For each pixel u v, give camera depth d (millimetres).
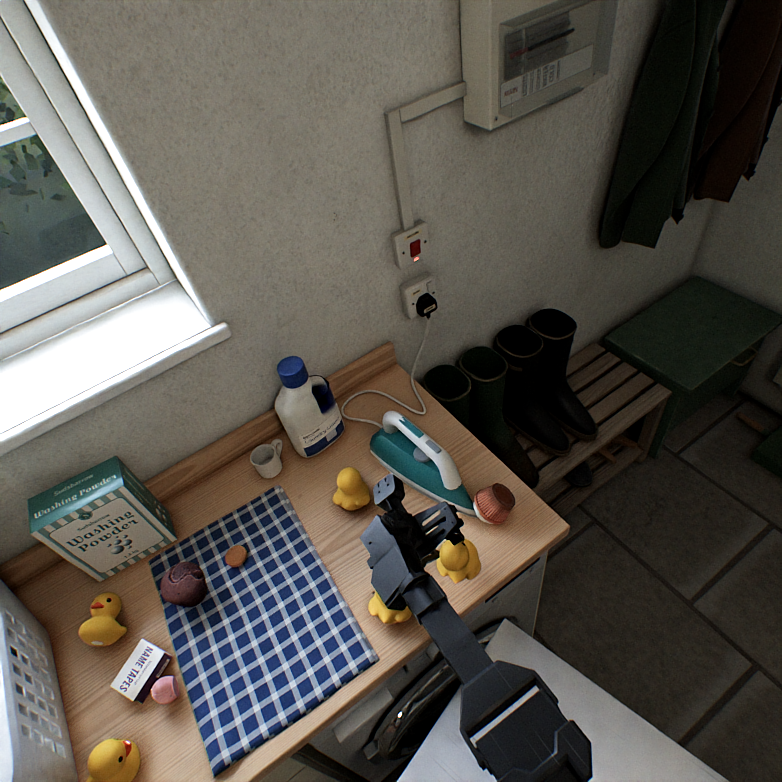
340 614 961
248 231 957
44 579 1105
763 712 1500
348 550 1047
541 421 1665
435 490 1064
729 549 1814
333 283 1136
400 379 1339
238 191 905
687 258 2046
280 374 1052
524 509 1050
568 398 1698
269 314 1088
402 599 684
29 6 760
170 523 1134
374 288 1211
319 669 904
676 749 834
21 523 1039
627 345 1902
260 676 911
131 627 1007
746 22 1285
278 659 926
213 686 912
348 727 959
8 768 650
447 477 1011
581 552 1883
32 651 1000
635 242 1477
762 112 1384
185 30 734
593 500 2009
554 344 1549
